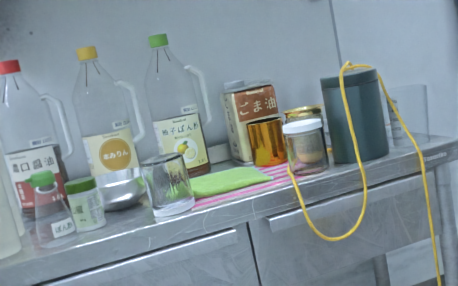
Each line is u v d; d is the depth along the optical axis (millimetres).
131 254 854
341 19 1388
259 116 1193
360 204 975
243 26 1304
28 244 892
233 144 1243
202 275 927
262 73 1334
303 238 983
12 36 1140
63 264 821
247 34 1310
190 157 1151
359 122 991
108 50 1208
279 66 1347
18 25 1142
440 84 1512
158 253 862
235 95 1169
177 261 874
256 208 915
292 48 1353
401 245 1056
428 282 1578
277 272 973
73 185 882
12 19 1136
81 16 1181
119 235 844
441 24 1490
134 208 998
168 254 867
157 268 899
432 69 1498
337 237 1006
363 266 1499
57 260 817
